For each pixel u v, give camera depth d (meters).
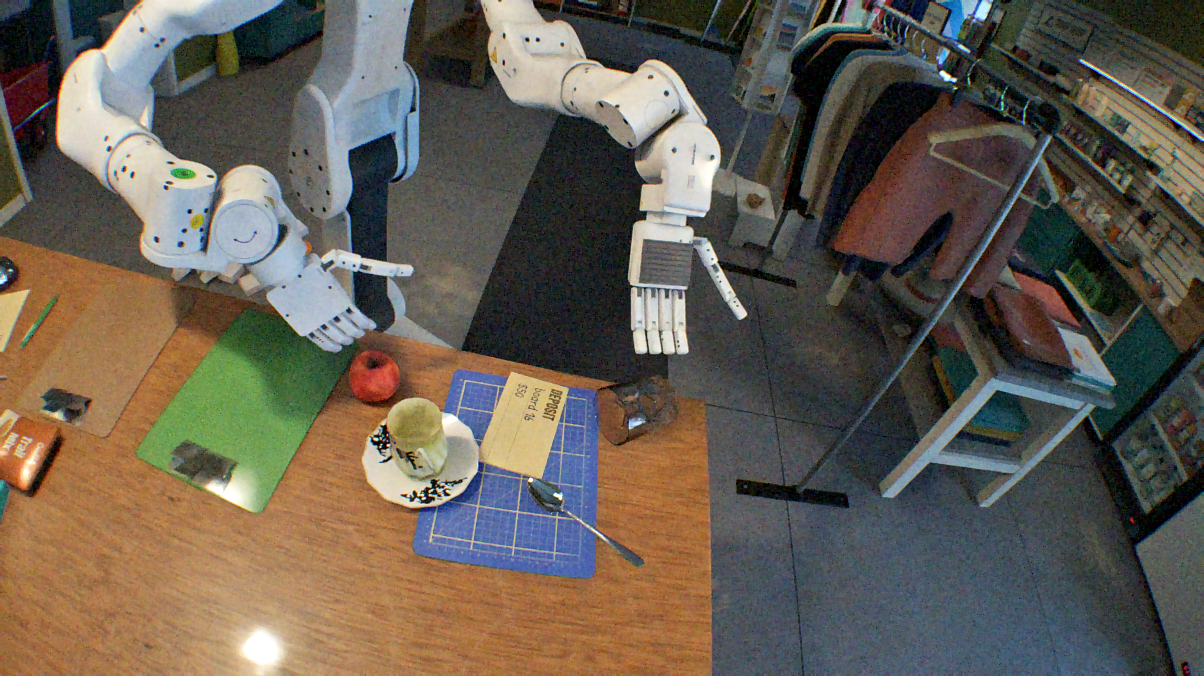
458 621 0.556
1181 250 2.316
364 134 0.896
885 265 1.710
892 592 1.669
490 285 2.368
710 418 2.098
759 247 3.102
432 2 5.963
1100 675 1.445
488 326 2.188
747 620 1.527
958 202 1.284
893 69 1.436
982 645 1.539
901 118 1.335
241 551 0.535
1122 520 2.117
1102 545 1.968
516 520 0.664
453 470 0.683
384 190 1.032
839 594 1.638
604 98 0.650
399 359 0.807
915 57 1.498
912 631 1.562
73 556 0.440
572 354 2.179
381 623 0.530
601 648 0.569
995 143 1.157
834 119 1.577
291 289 0.593
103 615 0.412
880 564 1.748
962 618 1.617
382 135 0.932
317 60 3.980
